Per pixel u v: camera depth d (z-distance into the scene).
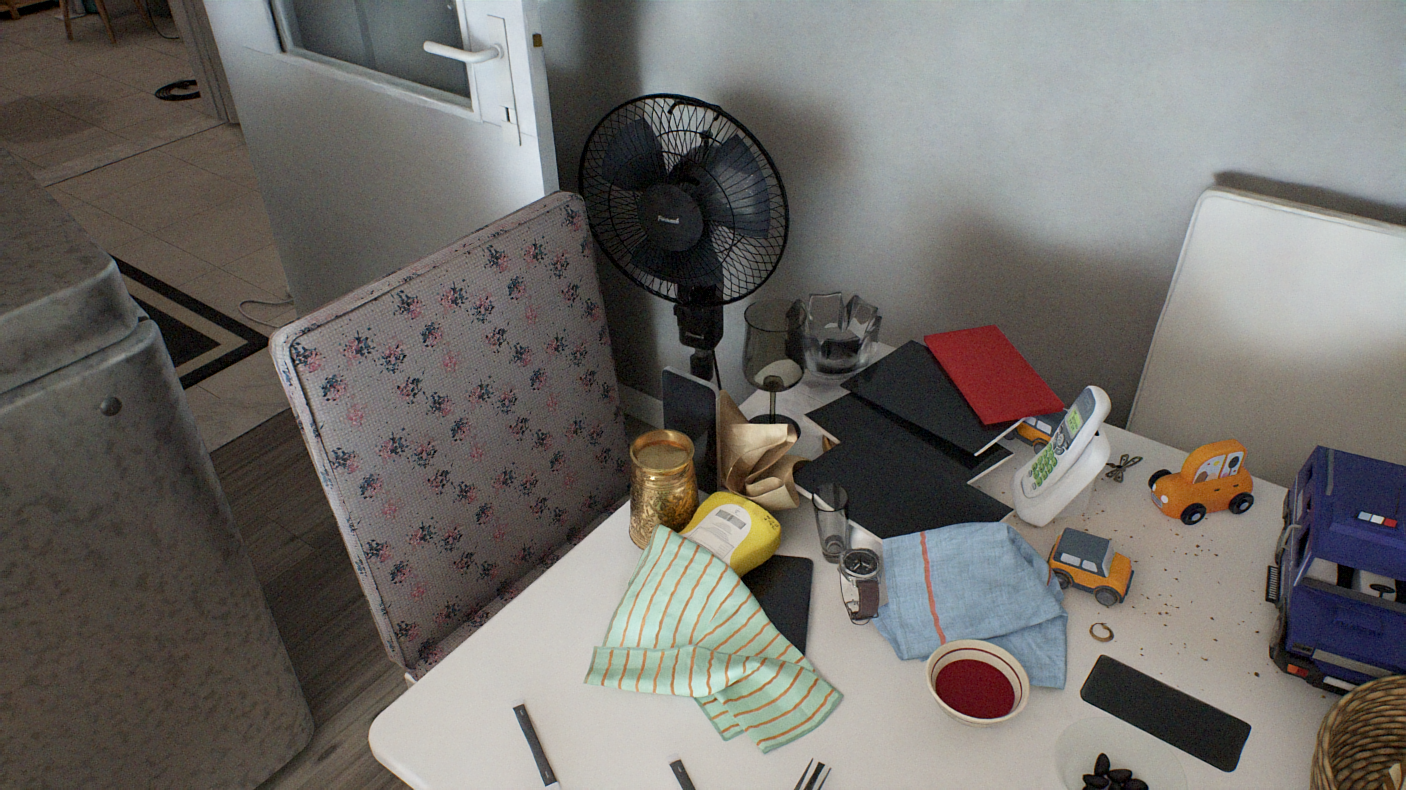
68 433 1.273
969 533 1.070
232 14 2.175
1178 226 1.569
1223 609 1.089
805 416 1.295
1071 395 1.829
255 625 1.621
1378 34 1.301
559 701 1.009
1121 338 1.717
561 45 2.150
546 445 1.505
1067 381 1.820
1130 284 1.661
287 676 1.725
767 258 2.099
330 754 1.844
